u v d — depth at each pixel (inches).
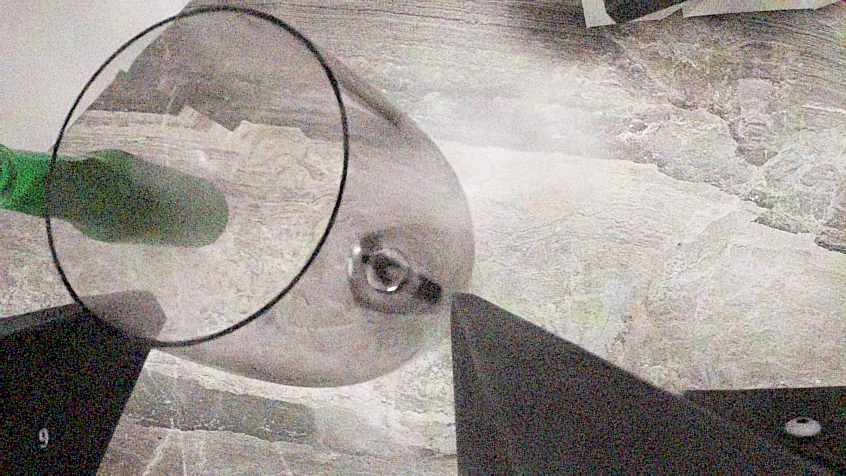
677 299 13.99
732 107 13.91
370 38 14.39
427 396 14.31
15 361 2.95
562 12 14.13
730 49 13.90
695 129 13.96
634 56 14.04
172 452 14.67
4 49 10.90
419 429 14.33
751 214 13.89
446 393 14.29
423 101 14.32
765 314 13.87
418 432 14.33
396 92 14.35
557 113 14.14
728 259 13.92
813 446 2.98
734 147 13.91
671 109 13.99
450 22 14.28
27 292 14.89
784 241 13.84
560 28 14.14
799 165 13.81
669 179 14.00
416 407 14.33
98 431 3.80
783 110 13.83
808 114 13.79
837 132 13.75
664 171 14.01
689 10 13.33
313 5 14.46
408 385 14.34
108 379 3.97
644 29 14.02
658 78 14.01
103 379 3.90
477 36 14.25
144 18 13.78
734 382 13.91
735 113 13.90
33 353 3.12
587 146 14.11
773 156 13.85
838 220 13.75
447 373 14.29
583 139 14.11
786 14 13.81
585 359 2.49
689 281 13.97
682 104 13.98
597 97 14.09
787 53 13.82
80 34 12.44
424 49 14.32
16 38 10.95
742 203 13.90
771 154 13.85
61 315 3.49
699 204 13.96
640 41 14.03
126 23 13.40
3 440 2.80
